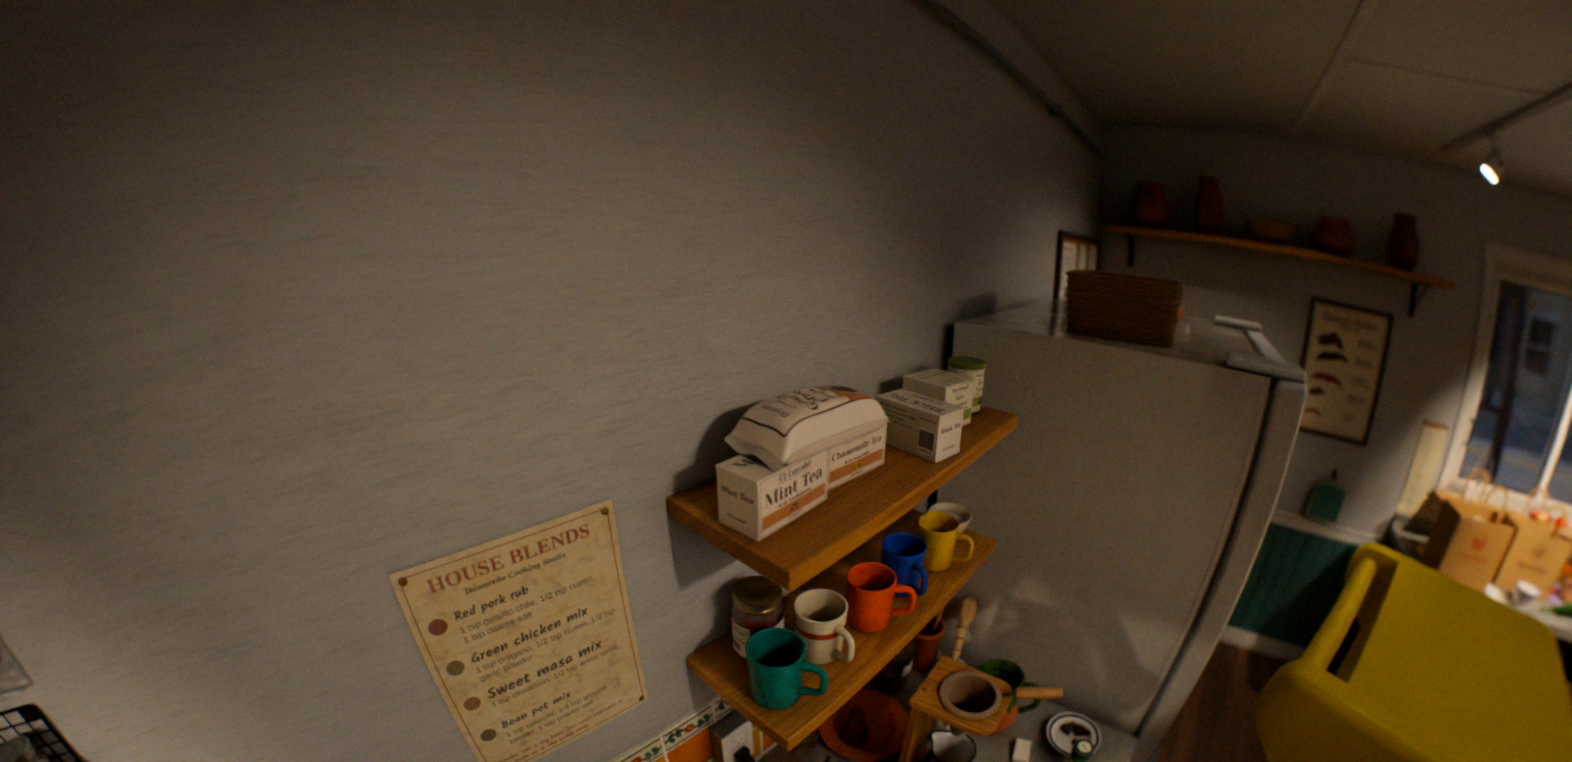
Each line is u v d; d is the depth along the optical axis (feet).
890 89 2.724
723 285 2.148
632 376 1.913
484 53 1.248
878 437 2.377
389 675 1.324
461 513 1.498
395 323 1.258
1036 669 3.512
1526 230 2.063
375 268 1.183
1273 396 2.158
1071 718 3.058
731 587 2.546
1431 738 0.867
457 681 1.513
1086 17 3.455
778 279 2.375
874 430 2.186
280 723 0.990
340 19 0.896
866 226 2.786
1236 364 2.303
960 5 3.168
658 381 2.004
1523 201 2.014
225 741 0.808
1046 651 3.433
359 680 1.238
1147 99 5.244
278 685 1.006
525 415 1.624
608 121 1.616
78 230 0.461
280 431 1.035
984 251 4.019
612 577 1.982
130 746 0.509
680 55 1.746
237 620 0.919
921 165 3.095
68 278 0.459
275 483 1.032
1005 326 3.457
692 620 2.383
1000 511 3.576
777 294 2.389
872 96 2.617
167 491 0.758
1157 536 2.753
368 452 1.247
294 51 0.831
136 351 0.663
